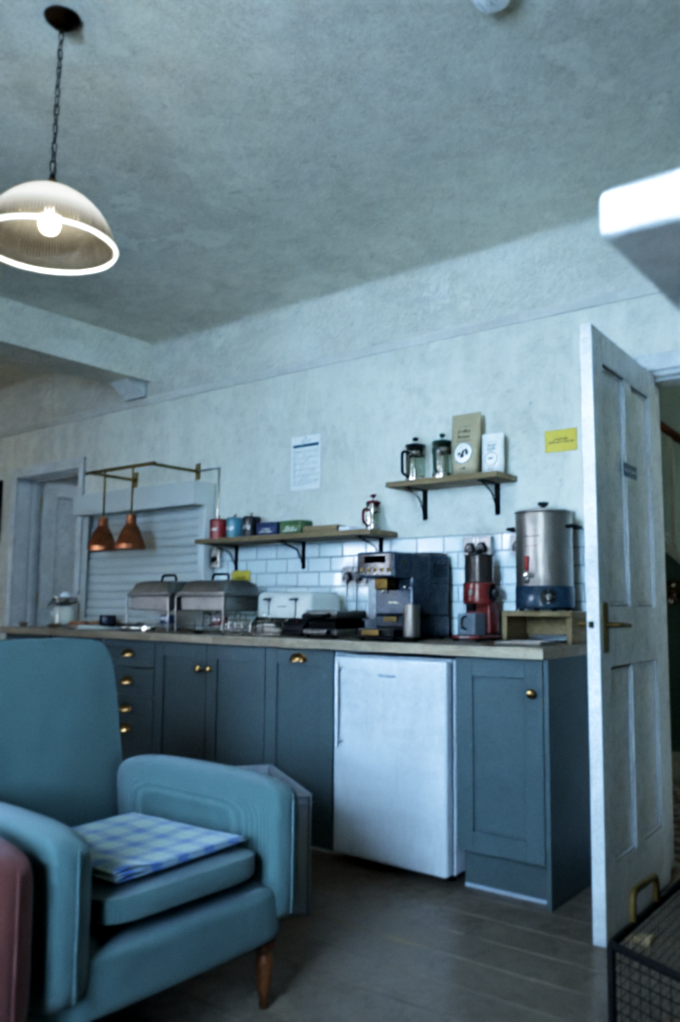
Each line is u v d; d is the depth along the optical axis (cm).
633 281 348.7
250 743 380.3
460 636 349.6
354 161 316.9
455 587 386.8
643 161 314.5
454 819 315.7
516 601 338.2
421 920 277.8
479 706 310.9
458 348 399.0
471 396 392.1
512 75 264.0
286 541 435.8
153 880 188.7
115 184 335.1
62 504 654.6
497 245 388.4
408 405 413.9
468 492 388.2
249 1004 217.7
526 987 228.4
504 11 235.0
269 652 377.3
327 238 384.3
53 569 643.4
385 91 273.0
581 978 233.9
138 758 254.8
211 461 498.6
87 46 251.0
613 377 295.3
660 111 282.2
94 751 252.0
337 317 448.1
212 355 507.2
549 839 288.4
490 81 267.2
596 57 254.5
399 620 357.9
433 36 246.0
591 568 267.7
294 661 364.0
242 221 367.6
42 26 242.0
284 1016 211.4
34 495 638.4
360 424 431.4
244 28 243.0
